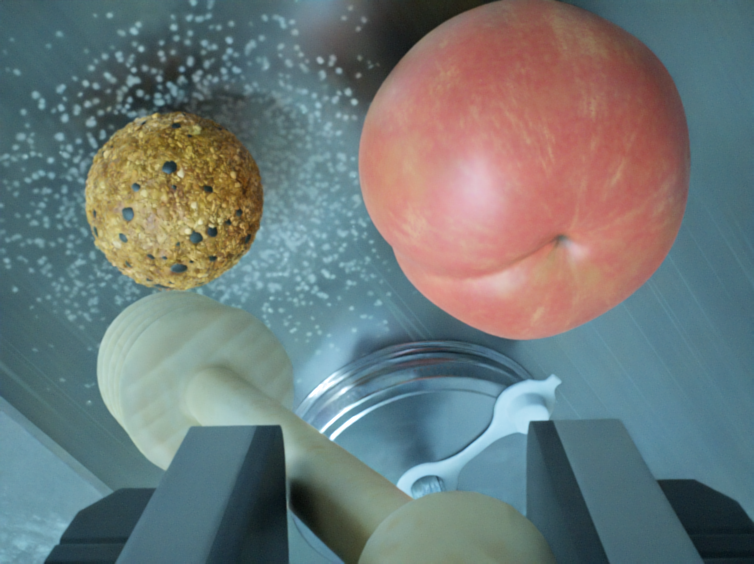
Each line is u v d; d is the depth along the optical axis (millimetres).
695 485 97
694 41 377
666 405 459
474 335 424
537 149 302
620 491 84
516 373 430
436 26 359
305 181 380
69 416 413
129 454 426
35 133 356
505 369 425
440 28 332
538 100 304
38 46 342
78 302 389
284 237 390
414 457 426
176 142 332
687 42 377
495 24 318
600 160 306
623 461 90
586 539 77
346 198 386
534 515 99
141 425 153
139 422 153
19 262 378
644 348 441
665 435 467
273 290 400
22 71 345
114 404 164
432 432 421
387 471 427
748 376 458
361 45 358
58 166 363
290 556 467
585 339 434
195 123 339
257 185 346
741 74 386
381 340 419
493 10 324
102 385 175
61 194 368
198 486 87
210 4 344
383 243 397
